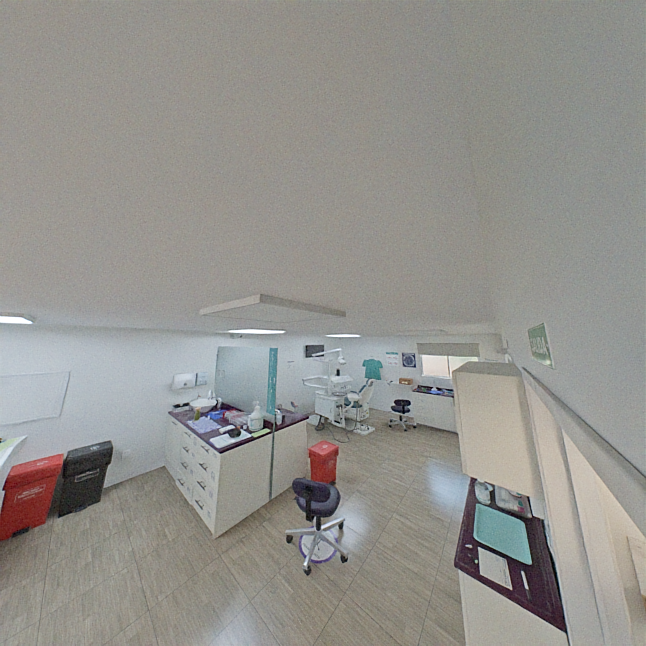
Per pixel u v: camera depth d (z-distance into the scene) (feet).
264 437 7.465
